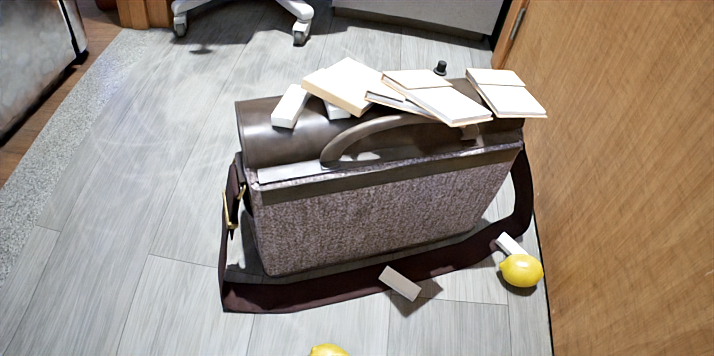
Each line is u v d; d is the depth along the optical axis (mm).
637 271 391
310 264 565
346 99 393
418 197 506
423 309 579
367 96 402
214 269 574
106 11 1002
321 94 400
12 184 598
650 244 375
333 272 598
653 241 371
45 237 549
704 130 302
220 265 518
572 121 599
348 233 520
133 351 475
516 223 680
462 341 554
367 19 1057
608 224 470
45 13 648
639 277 385
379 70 918
